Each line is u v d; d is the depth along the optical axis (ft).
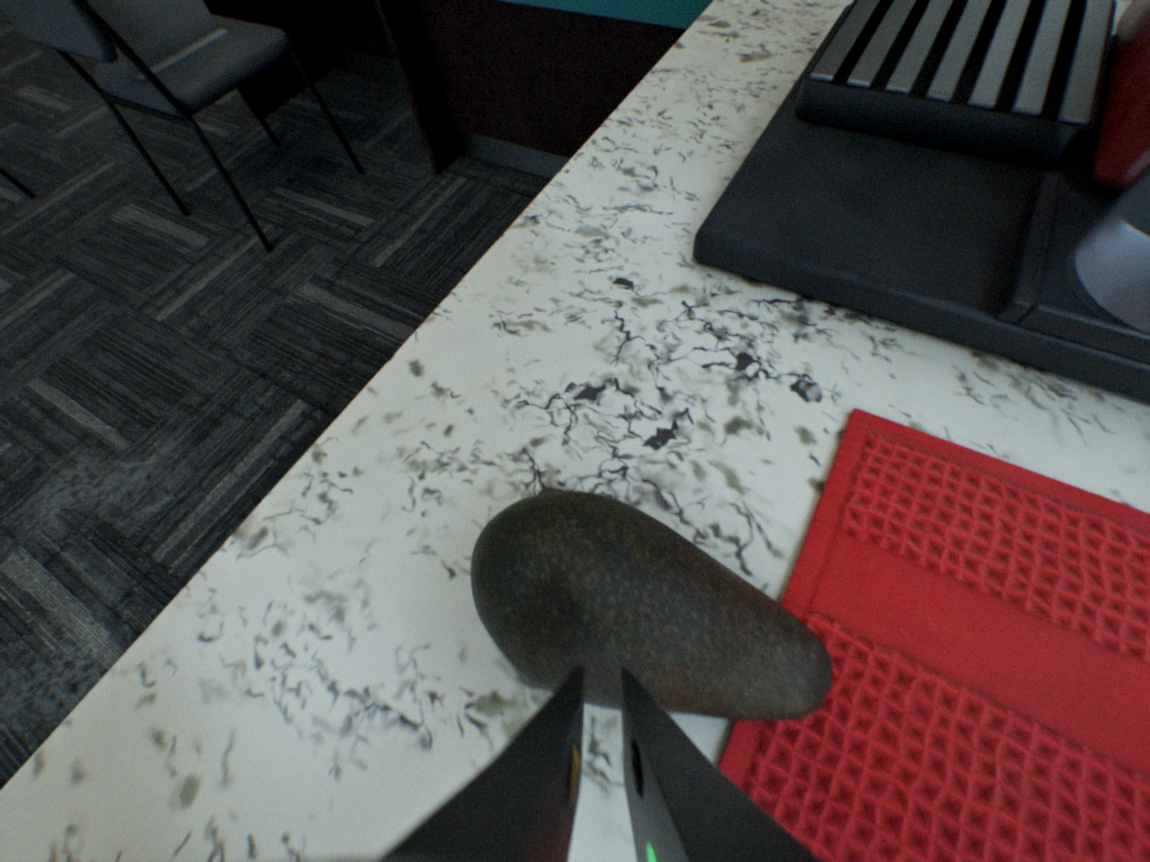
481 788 0.231
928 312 0.736
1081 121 0.769
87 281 5.534
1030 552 0.599
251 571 0.688
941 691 0.538
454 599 0.644
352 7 6.444
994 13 1.044
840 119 0.924
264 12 6.478
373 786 0.551
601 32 4.119
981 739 0.514
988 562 0.598
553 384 0.798
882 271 0.758
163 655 0.642
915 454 0.674
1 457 4.415
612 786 0.531
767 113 1.112
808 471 0.686
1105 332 0.635
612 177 1.049
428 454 0.755
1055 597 0.573
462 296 0.915
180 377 4.694
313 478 0.753
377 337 4.718
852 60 1.038
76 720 0.613
